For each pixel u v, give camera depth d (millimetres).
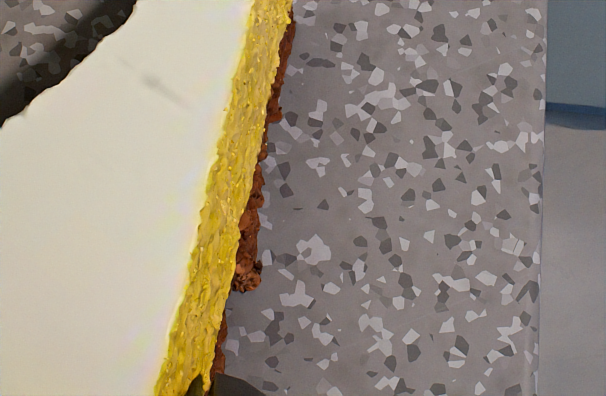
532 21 223
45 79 212
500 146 211
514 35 222
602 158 1198
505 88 217
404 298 198
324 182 207
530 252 203
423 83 216
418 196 206
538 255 204
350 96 214
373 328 195
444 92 216
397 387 191
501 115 214
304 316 196
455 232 204
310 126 211
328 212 204
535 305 199
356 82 216
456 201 206
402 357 194
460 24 222
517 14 224
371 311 197
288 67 216
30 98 211
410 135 211
